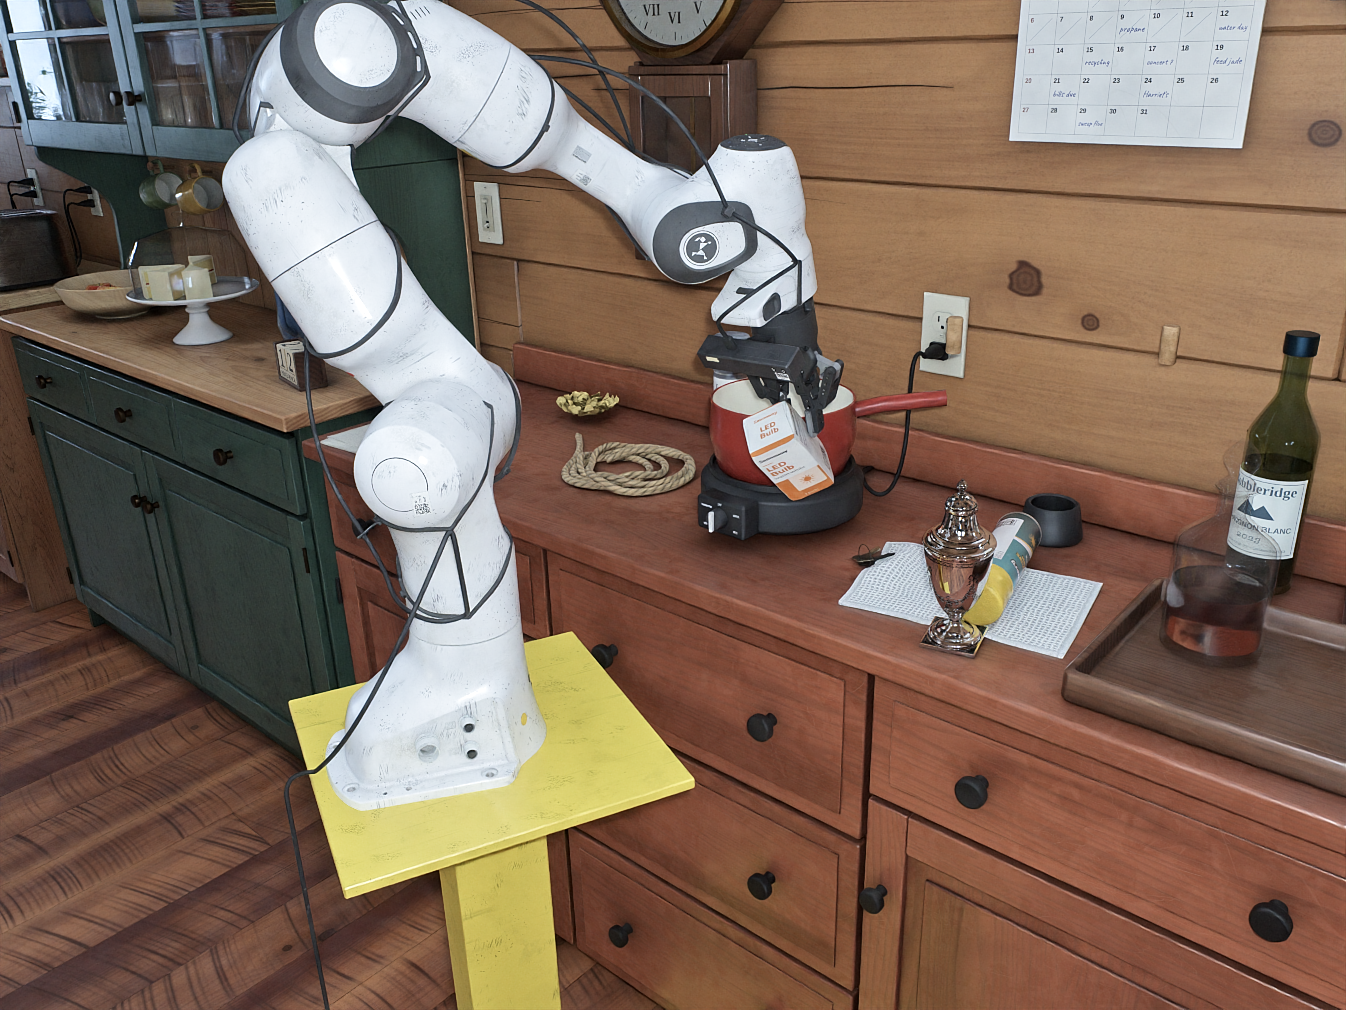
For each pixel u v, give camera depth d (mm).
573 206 2008
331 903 2121
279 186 926
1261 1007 1047
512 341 2239
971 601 1172
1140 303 1394
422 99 1015
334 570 2156
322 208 936
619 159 1211
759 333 1258
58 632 3159
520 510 1601
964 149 1487
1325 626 1170
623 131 1876
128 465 2597
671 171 1233
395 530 1003
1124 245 1385
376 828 1037
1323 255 1245
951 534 1147
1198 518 1402
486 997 1229
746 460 1446
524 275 2154
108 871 2222
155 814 2386
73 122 2544
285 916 2092
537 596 1625
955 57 1457
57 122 2601
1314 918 984
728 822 1486
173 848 2281
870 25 1522
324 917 2087
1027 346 1511
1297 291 1273
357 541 1928
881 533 1493
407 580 1060
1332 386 1279
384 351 989
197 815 2379
